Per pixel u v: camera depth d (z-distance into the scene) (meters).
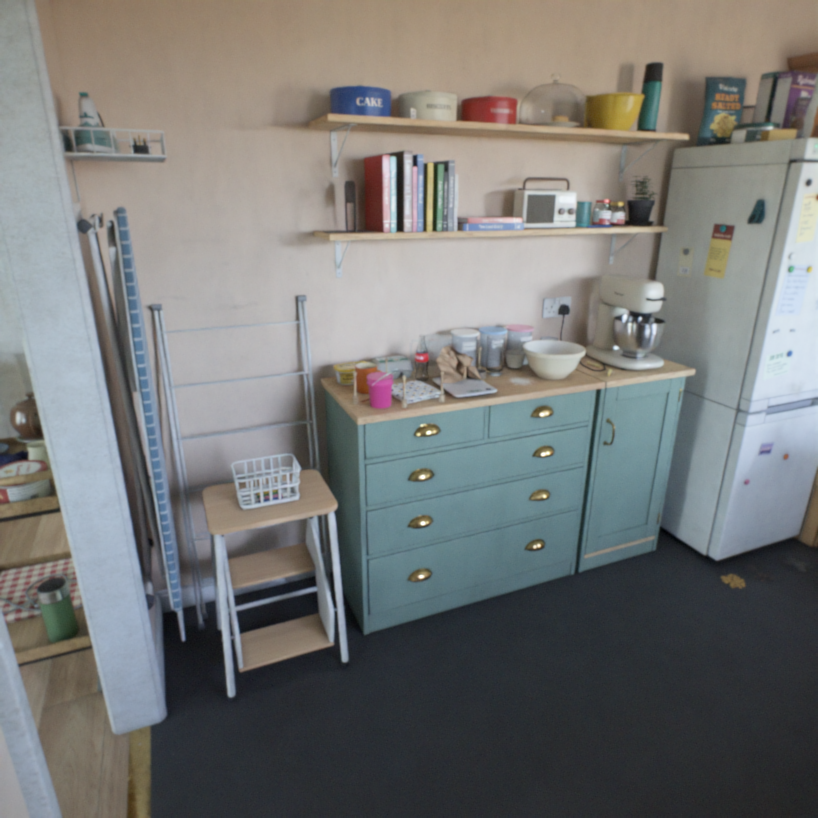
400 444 1.996
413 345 2.394
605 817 1.570
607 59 2.326
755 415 2.384
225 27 1.792
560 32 2.214
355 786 1.648
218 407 2.159
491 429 2.129
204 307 2.028
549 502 2.364
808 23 2.660
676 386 2.441
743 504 2.549
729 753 1.751
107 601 1.648
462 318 2.444
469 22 2.072
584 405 2.270
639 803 1.606
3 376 3.053
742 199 2.268
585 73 2.308
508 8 2.110
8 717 0.522
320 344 2.236
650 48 2.385
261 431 2.255
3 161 1.245
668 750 1.759
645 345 2.350
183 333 2.028
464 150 2.215
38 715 1.864
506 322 2.536
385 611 2.213
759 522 2.642
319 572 2.056
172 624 2.259
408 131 2.035
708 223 2.421
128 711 1.786
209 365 2.098
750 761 1.727
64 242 1.334
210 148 1.880
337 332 2.248
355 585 2.232
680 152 2.502
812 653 2.134
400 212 2.019
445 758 1.731
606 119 2.213
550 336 2.653
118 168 1.800
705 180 2.408
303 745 1.769
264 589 2.461
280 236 2.052
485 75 2.155
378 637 2.199
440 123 1.886
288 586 2.480
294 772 1.686
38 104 1.237
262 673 2.032
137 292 1.615
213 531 1.722
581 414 2.279
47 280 1.345
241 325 2.074
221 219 1.960
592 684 1.994
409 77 2.051
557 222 2.304
